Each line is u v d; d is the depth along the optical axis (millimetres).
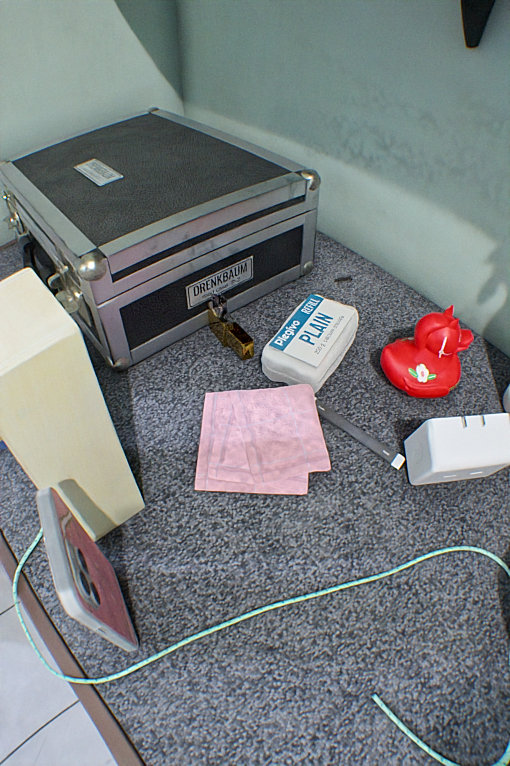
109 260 390
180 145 545
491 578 341
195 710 288
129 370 494
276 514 391
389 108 448
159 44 622
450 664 300
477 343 512
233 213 444
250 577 356
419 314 542
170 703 291
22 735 867
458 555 357
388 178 511
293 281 581
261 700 293
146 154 531
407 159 473
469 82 364
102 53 578
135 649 306
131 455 429
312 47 471
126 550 371
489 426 354
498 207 415
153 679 303
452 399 461
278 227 497
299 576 355
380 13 389
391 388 472
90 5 529
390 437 435
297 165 494
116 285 413
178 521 388
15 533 377
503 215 416
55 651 312
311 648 317
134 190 466
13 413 235
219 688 299
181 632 328
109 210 441
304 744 271
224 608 340
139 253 406
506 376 480
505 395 448
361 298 560
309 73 499
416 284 571
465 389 469
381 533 375
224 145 539
